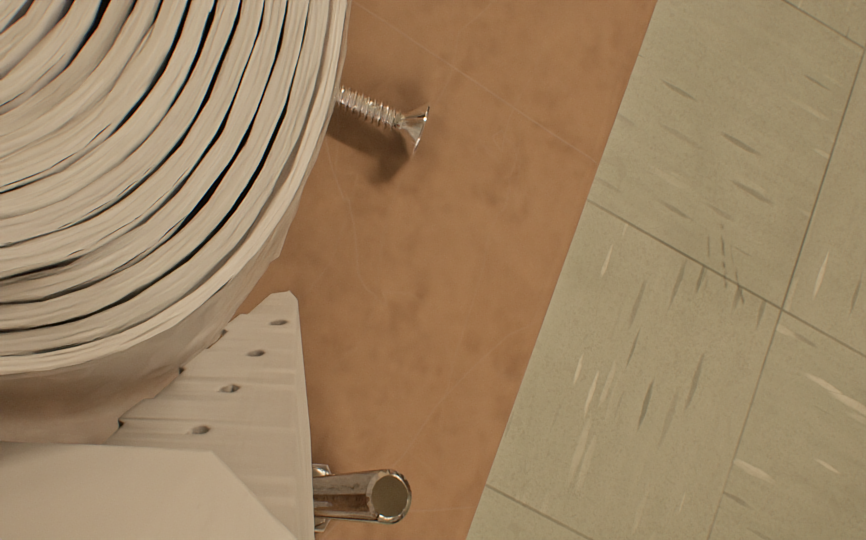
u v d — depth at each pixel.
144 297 0.089
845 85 1.239
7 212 0.082
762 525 1.171
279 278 0.245
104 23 0.086
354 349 0.246
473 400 0.250
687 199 1.192
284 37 0.091
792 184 1.216
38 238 0.084
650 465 1.155
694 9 1.215
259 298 0.244
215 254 0.090
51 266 0.087
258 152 0.090
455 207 0.254
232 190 0.090
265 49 0.090
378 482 0.169
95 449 0.094
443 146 0.255
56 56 0.086
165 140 0.086
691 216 1.191
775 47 1.228
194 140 0.087
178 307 0.089
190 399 0.123
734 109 1.212
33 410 0.125
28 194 0.083
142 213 0.086
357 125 0.251
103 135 0.085
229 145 0.089
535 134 0.259
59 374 0.095
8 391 0.105
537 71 0.260
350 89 0.246
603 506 1.142
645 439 1.157
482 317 0.252
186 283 0.089
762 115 1.217
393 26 0.255
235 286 0.107
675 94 1.201
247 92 0.089
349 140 0.251
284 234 0.246
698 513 1.160
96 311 0.089
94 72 0.084
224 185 0.089
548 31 0.262
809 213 1.216
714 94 1.209
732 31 1.221
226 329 0.143
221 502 0.090
